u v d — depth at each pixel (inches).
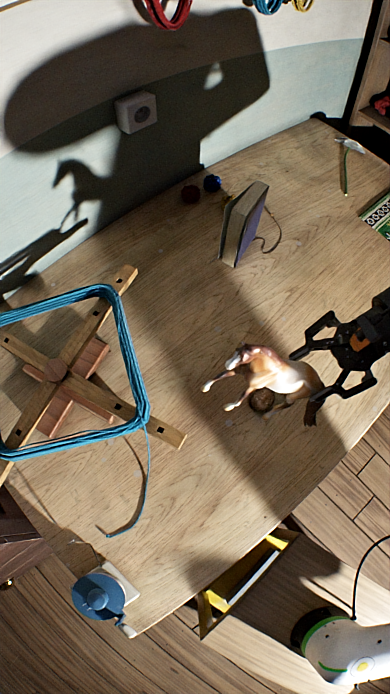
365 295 32.60
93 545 24.30
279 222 35.83
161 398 28.86
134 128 26.11
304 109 41.69
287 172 39.02
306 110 42.16
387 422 59.24
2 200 24.40
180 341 30.71
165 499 25.84
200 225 35.52
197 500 25.82
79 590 20.18
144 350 30.40
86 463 26.79
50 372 25.29
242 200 27.67
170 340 30.75
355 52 36.70
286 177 38.65
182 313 31.71
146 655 43.85
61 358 26.05
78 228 32.99
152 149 31.55
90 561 23.78
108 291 27.26
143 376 29.54
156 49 22.23
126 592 22.18
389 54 36.92
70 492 25.87
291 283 32.96
